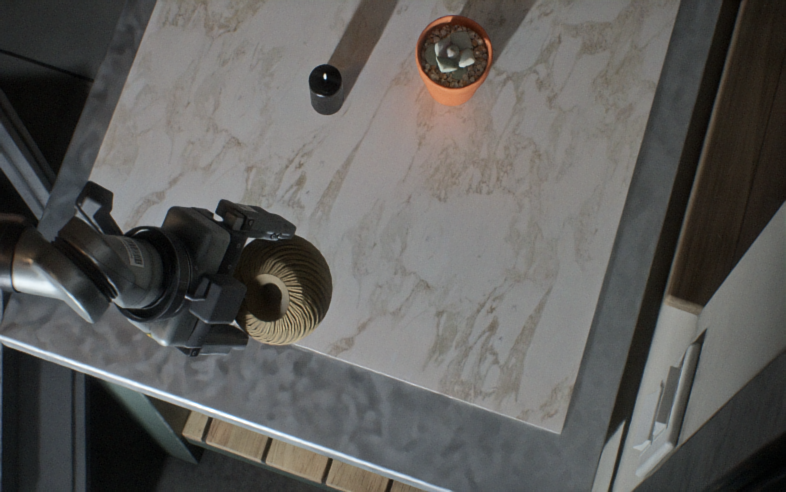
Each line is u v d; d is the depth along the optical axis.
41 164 1.999
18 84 2.499
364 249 1.536
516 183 1.557
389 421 1.490
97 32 2.526
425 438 1.485
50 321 1.515
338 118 1.575
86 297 1.043
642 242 1.543
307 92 1.583
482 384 1.498
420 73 1.521
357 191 1.553
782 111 1.239
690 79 1.594
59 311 1.518
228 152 1.564
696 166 1.594
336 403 1.494
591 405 1.496
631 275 1.533
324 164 1.561
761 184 1.221
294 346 1.510
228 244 1.160
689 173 1.652
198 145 1.566
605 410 1.495
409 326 1.514
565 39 1.603
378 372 1.503
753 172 1.224
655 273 1.712
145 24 1.606
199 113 1.576
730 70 1.249
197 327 1.176
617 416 1.662
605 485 1.567
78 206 1.158
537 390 1.497
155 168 1.559
